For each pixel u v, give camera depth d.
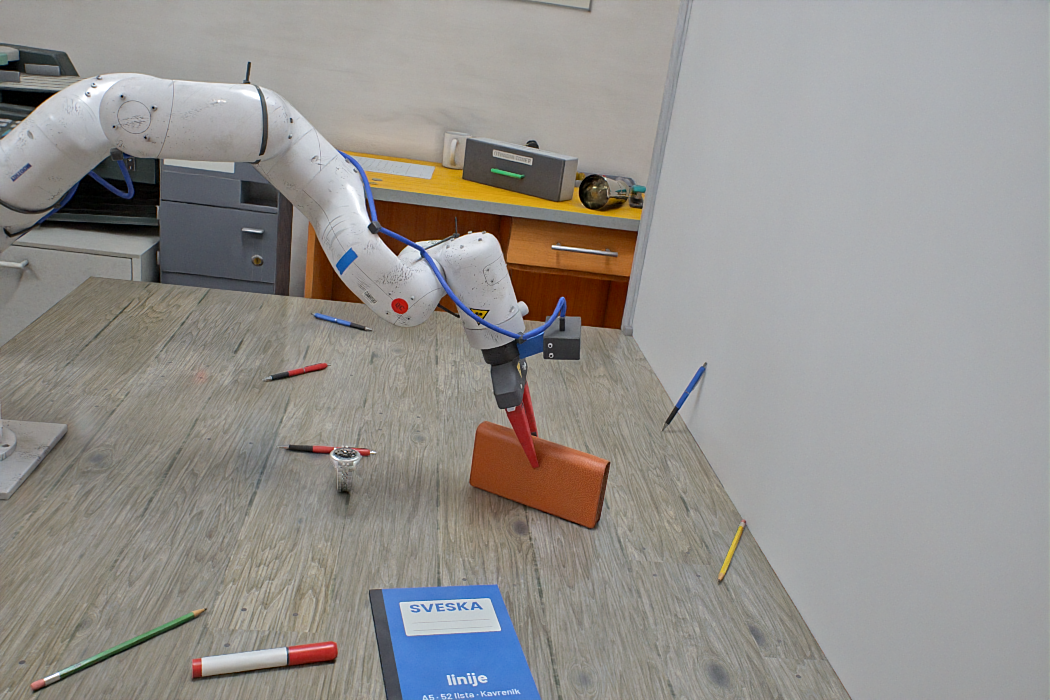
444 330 1.908
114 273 2.060
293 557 1.081
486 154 2.439
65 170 1.065
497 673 0.931
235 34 2.555
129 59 2.562
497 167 2.431
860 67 1.093
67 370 1.480
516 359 1.185
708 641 1.038
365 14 2.557
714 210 1.568
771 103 1.359
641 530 1.248
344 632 0.968
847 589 1.007
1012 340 0.776
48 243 2.034
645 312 1.951
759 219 1.361
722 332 1.471
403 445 1.390
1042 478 0.726
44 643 0.895
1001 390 0.784
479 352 1.813
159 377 1.502
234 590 1.009
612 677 0.958
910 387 0.921
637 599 1.095
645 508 1.308
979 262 0.830
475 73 2.628
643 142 2.725
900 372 0.941
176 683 0.868
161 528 1.101
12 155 1.045
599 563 1.157
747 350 1.359
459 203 2.251
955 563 0.824
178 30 2.543
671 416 1.555
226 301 1.893
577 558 1.161
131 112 0.985
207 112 0.994
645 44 2.628
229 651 0.918
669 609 1.085
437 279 1.119
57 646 0.894
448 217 2.744
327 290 2.687
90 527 1.085
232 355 1.629
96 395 1.410
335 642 0.926
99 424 1.324
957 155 0.880
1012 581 0.749
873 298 1.009
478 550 1.148
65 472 1.191
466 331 1.159
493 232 2.768
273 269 2.137
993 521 0.778
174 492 1.180
